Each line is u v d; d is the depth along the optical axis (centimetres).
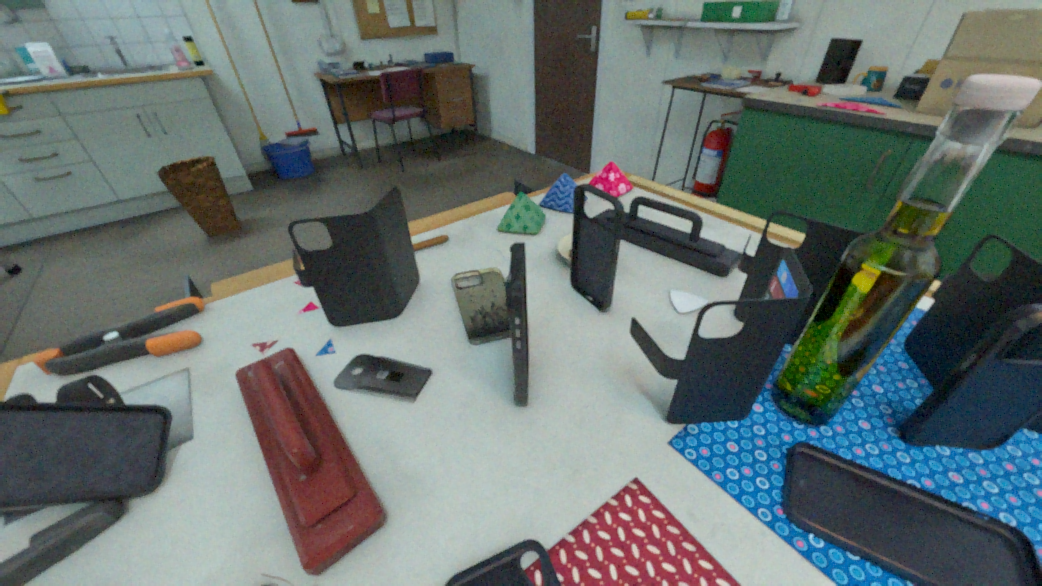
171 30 292.3
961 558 28.1
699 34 224.3
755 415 38.4
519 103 377.8
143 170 278.9
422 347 47.1
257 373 34.5
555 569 28.4
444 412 39.6
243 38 318.7
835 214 153.2
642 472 34.1
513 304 31.2
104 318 195.3
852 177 144.5
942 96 127.9
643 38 252.2
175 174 250.1
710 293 54.5
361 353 46.5
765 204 172.9
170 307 50.9
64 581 28.4
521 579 27.7
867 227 146.6
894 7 160.3
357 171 361.0
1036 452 34.7
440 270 60.6
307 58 350.1
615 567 28.4
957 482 32.7
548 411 39.4
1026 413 31.7
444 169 360.4
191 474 34.8
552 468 34.6
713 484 33.2
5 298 210.9
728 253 58.8
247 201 310.3
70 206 265.2
